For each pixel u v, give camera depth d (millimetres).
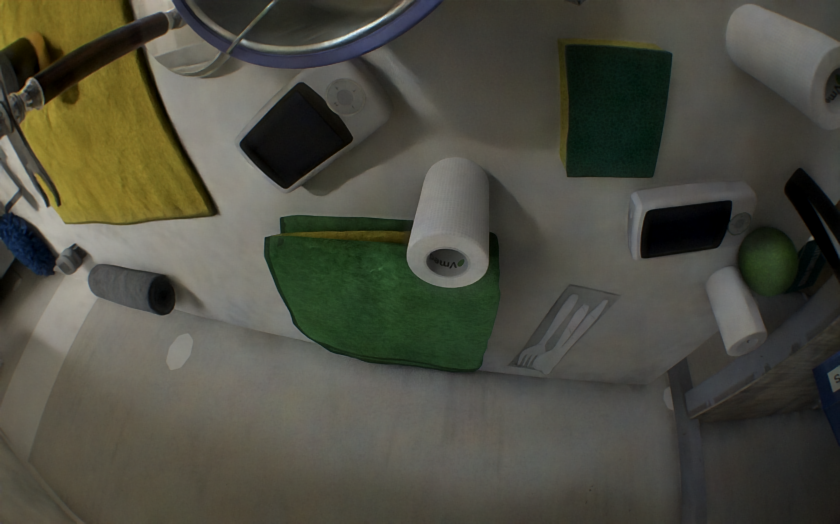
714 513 302
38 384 333
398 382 443
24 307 425
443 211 170
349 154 215
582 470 371
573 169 173
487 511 341
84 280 489
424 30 143
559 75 151
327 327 324
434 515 337
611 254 250
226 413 390
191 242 318
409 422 410
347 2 131
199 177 242
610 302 299
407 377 449
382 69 164
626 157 159
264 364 442
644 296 283
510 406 429
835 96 51
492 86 165
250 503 320
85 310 453
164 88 171
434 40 148
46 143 196
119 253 367
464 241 163
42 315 424
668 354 364
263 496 329
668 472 357
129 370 400
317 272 256
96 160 222
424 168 217
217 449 356
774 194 159
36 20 80
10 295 435
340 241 237
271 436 380
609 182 199
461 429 407
